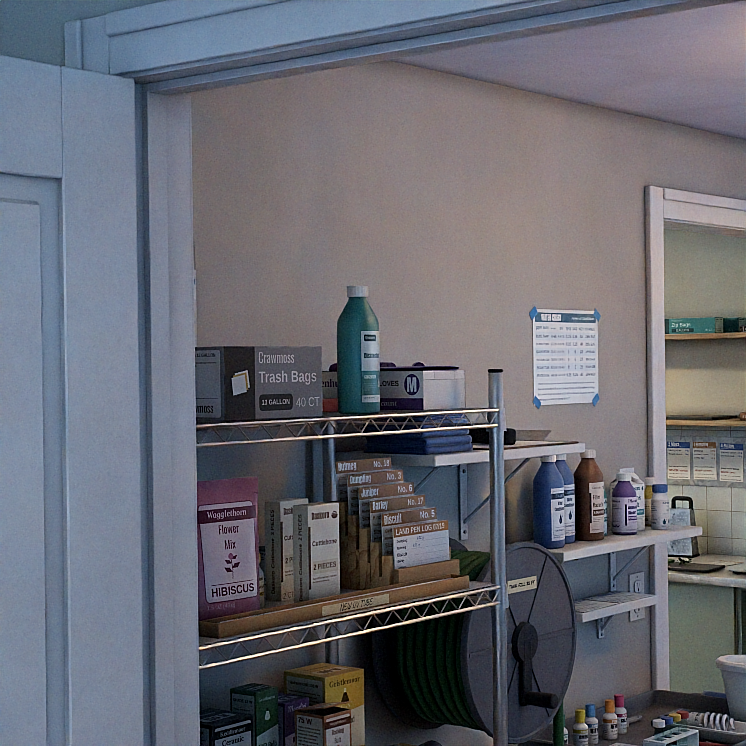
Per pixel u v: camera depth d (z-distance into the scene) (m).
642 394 3.979
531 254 3.594
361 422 2.937
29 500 1.820
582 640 3.750
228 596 2.327
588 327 3.779
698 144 4.218
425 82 3.290
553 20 1.632
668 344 6.650
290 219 2.964
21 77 1.813
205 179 2.792
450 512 3.347
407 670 3.065
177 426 2.054
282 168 2.947
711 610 5.884
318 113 3.028
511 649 3.059
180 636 2.056
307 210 3.001
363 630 2.443
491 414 2.731
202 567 2.302
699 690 5.919
